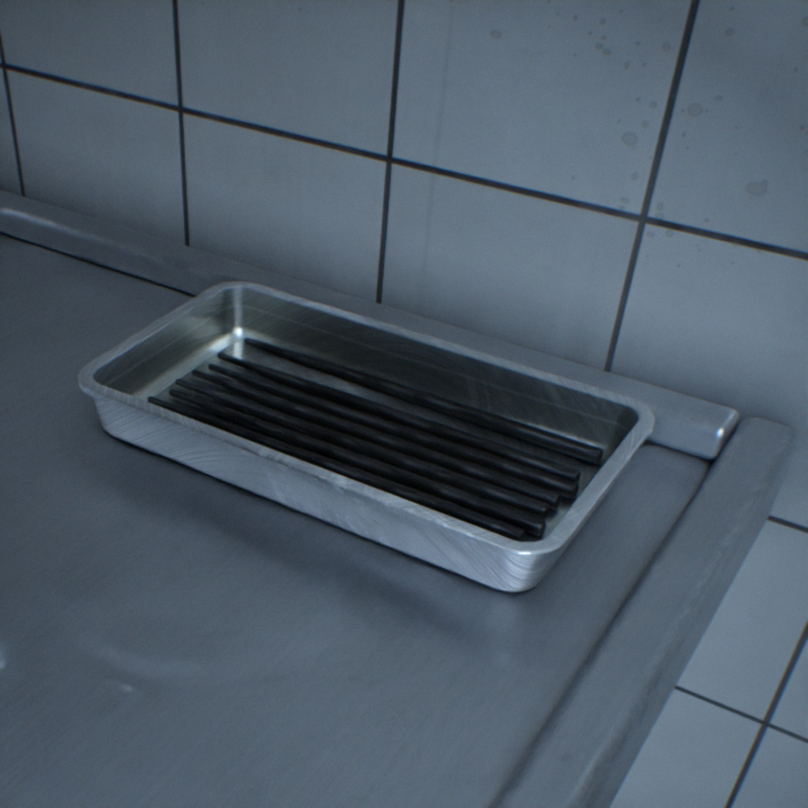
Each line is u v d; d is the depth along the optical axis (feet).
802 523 2.039
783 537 2.075
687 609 1.525
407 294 2.235
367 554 1.716
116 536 1.743
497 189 2.006
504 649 1.559
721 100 1.726
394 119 2.042
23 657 1.536
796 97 1.669
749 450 1.818
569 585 1.665
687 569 1.585
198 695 1.485
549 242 2.007
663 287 1.937
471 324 2.191
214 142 2.292
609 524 1.781
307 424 1.932
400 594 1.645
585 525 1.778
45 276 2.436
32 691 1.487
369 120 2.071
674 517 1.797
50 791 1.360
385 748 1.418
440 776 1.384
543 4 1.792
